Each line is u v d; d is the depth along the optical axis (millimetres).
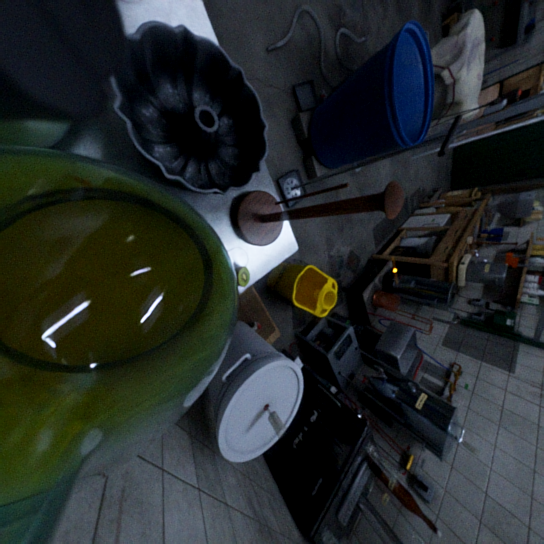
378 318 2333
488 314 1857
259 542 532
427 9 2624
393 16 2165
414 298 1991
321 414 1187
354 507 1079
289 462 1053
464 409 1373
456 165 4214
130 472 329
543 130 3213
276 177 1505
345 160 1456
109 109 307
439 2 2816
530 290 1772
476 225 2288
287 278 1329
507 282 2057
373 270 2686
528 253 2017
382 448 1335
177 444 493
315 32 1545
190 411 679
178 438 513
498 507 1012
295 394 680
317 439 1089
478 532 977
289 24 1396
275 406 626
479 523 996
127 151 327
